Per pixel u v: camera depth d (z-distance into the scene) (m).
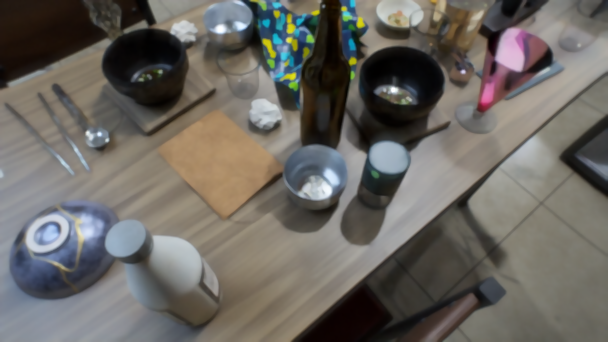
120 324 0.490
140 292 0.355
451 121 0.673
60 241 0.488
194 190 0.594
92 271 0.507
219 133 0.646
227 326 0.490
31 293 0.500
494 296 0.378
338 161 0.580
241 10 0.768
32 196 0.586
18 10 0.713
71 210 0.525
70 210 0.524
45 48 0.781
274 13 0.748
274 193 0.593
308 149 0.581
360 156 0.632
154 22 0.906
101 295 0.509
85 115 0.672
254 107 0.648
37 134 0.643
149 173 0.610
